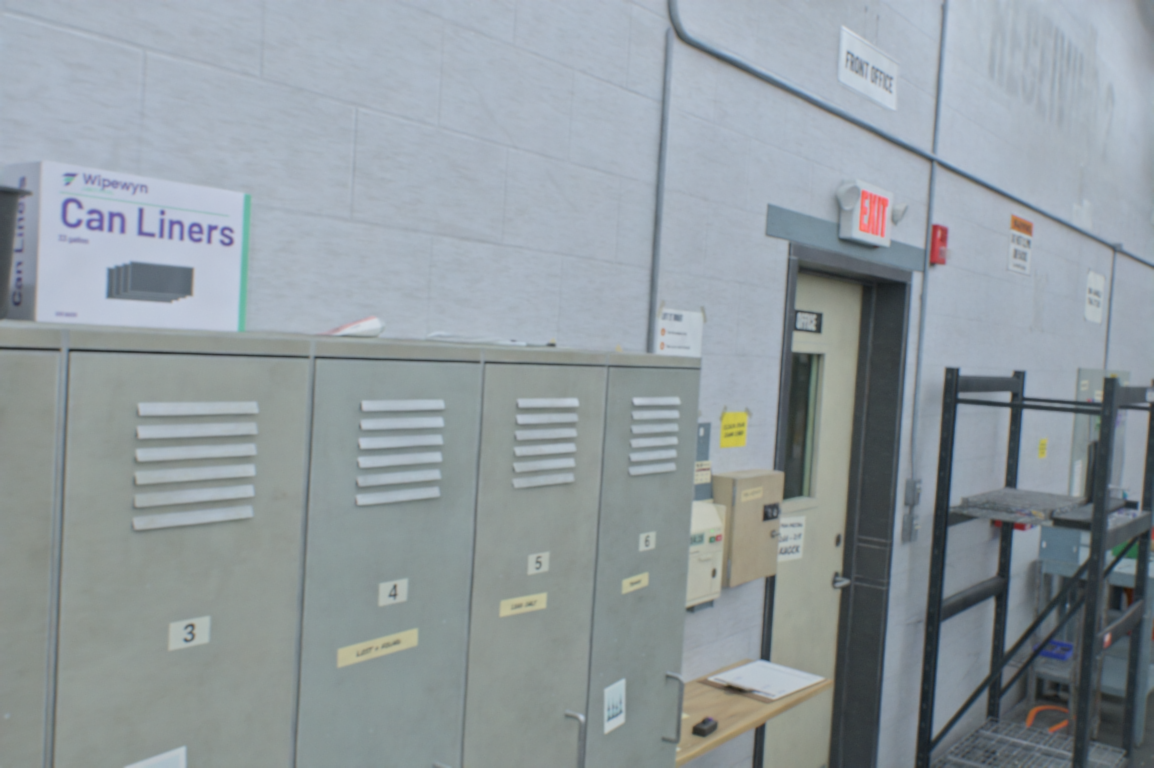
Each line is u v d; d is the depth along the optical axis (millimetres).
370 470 1403
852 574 4166
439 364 1489
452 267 2150
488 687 1622
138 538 1151
